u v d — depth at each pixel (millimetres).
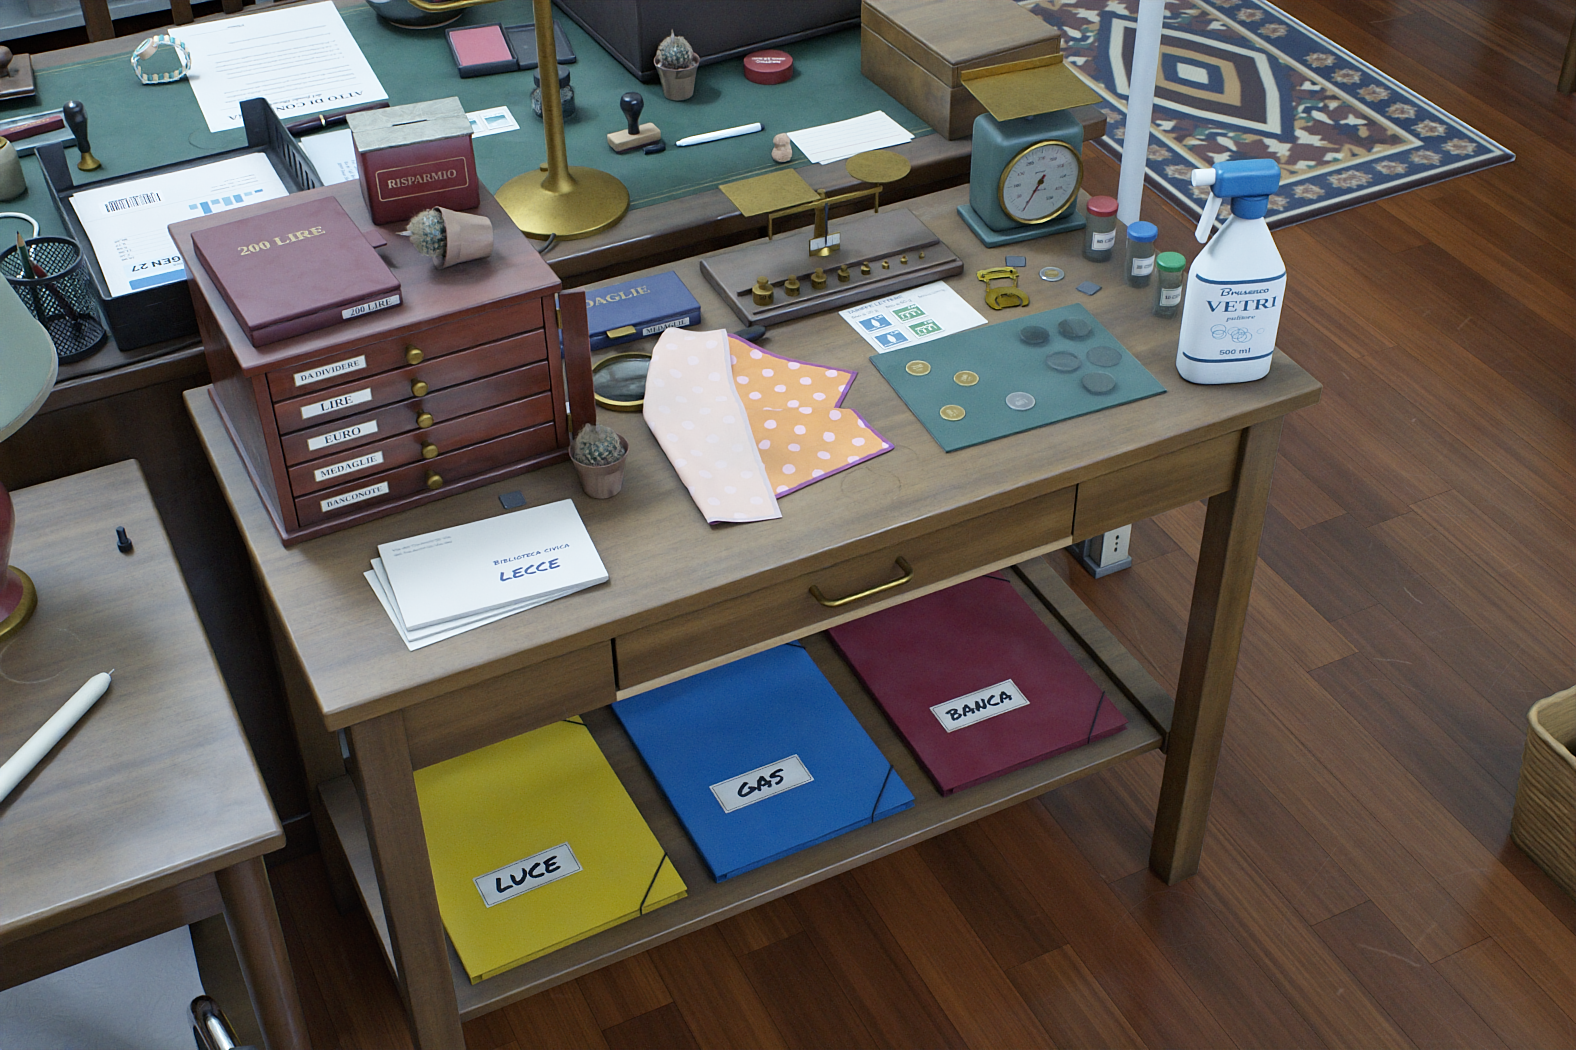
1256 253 1807
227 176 2161
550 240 2056
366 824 1719
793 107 2299
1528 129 3820
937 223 2131
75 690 1662
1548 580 2786
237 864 1561
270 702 2243
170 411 1964
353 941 2303
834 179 2168
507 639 1619
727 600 1731
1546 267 3431
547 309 1704
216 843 1528
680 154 2214
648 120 2277
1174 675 2641
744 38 2381
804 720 2258
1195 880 2365
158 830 1539
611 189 2123
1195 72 4007
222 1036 1487
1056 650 2346
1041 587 2438
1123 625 2719
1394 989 2239
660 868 2087
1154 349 1940
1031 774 2205
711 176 2174
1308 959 2272
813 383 1897
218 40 2447
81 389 1883
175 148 2232
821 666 2345
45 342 1611
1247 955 2277
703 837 2121
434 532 1712
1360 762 2514
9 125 2264
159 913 1569
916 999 2232
